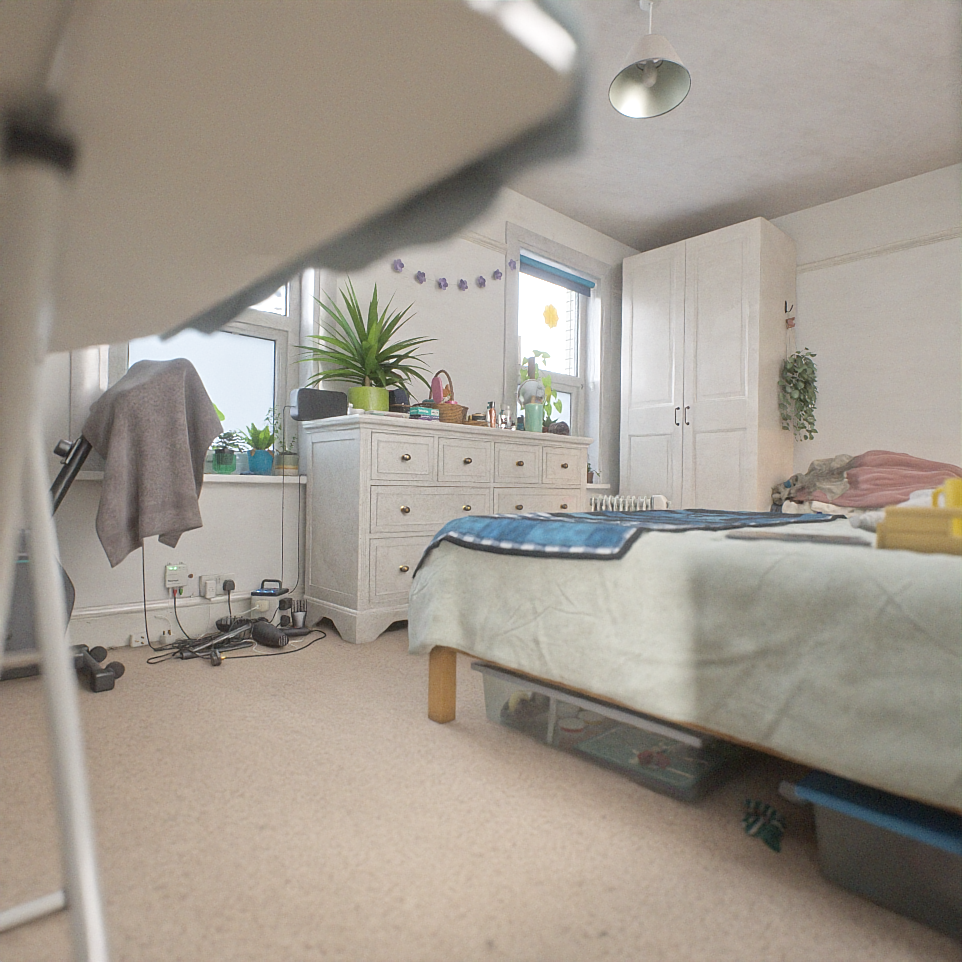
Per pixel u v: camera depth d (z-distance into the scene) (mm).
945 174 3617
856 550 1035
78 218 435
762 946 901
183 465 2033
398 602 2730
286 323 3089
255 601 2711
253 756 1501
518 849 1133
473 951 882
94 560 2430
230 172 367
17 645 1926
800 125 3230
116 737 1599
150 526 1960
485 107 300
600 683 1272
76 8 232
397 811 1258
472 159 374
